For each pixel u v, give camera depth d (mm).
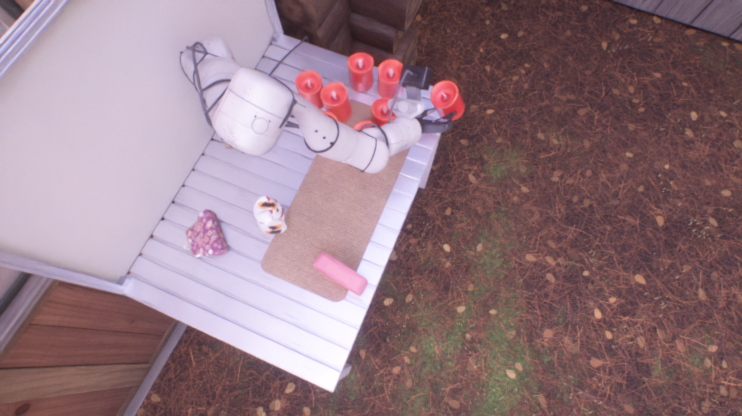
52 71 695
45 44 668
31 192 740
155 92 930
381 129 898
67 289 1079
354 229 1103
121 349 1412
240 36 1154
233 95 558
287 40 1323
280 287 1056
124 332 1389
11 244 741
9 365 1006
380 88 1212
